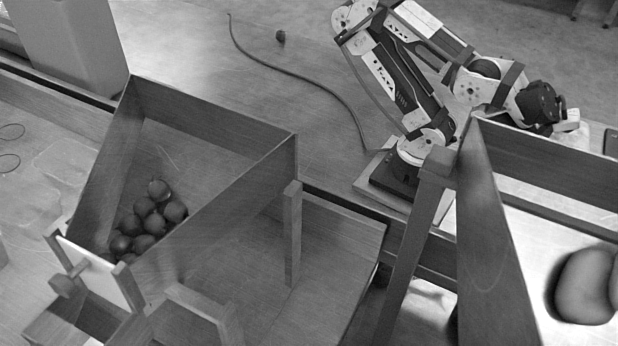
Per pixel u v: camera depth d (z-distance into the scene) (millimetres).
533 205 545
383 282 1409
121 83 1158
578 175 517
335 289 798
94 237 600
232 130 636
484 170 483
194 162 670
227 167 659
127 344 562
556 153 512
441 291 1435
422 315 1379
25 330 531
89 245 590
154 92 664
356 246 828
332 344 731
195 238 561
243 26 1407
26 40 1079
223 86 1194
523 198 552
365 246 815
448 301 1412
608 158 488
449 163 563
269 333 741
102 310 600
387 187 929
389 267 1416
